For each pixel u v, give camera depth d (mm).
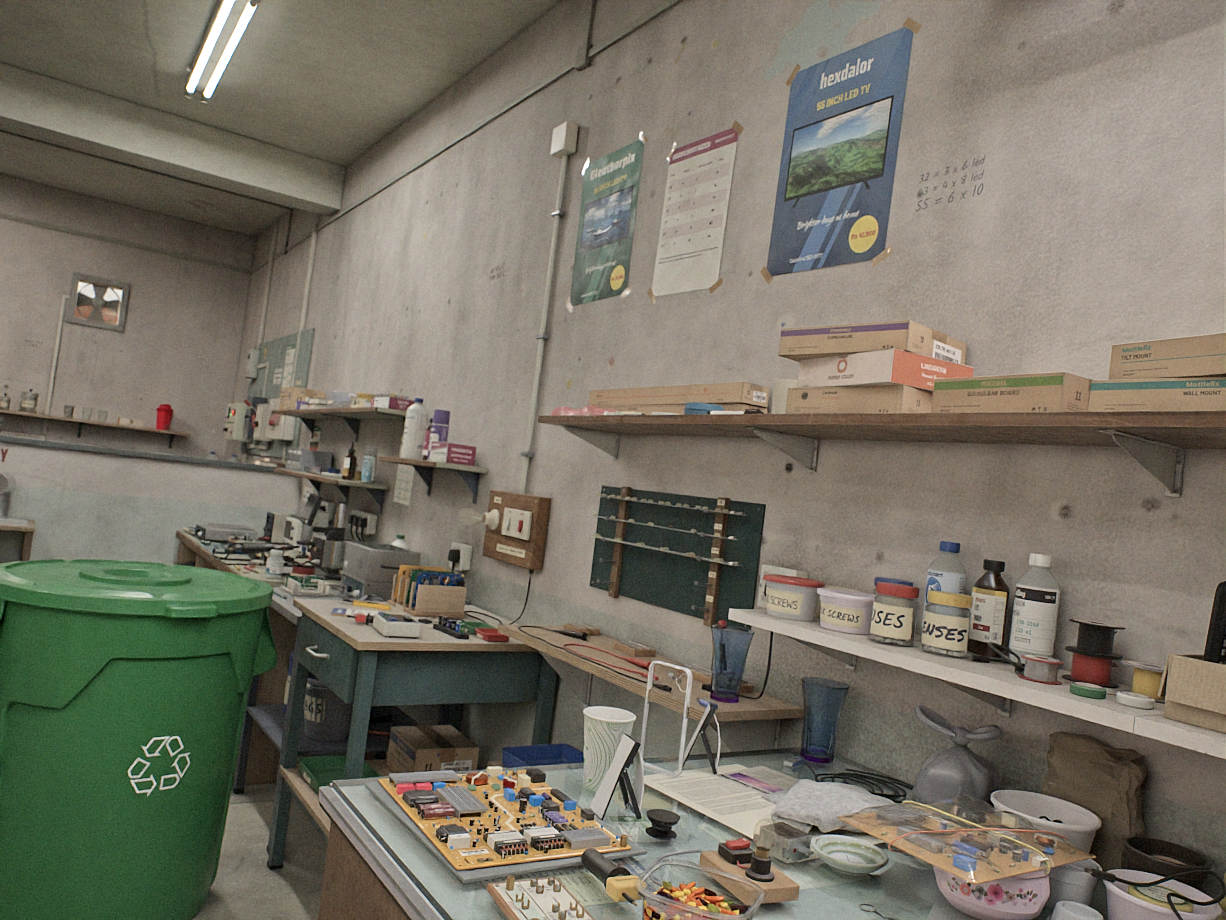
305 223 5837
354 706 2264
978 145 1627
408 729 2852
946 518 1587
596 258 2701
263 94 4271
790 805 1281
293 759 2721
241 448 6538
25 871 2095
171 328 6850
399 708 3541
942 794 1330
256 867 2699
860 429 1564
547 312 2896
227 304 7059
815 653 1799
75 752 2103
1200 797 1208
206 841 2361
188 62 4014
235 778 3263
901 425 1426
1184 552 1261
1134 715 1057
